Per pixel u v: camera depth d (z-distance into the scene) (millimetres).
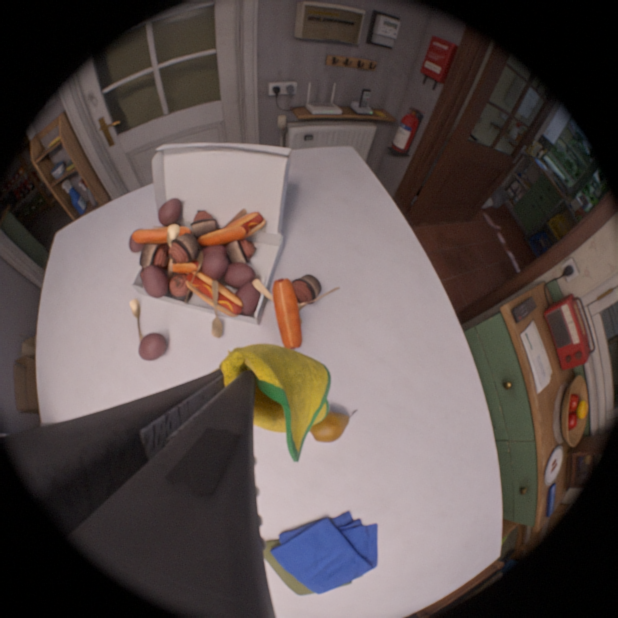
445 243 1824
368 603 266
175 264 510
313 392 156
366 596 282
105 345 480
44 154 454
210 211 546
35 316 1186
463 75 578
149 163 1096
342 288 582
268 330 533
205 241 528
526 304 591
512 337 584
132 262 568
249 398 63
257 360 90
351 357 525
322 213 664
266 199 509
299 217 652
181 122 944
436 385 513
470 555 312
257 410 105
